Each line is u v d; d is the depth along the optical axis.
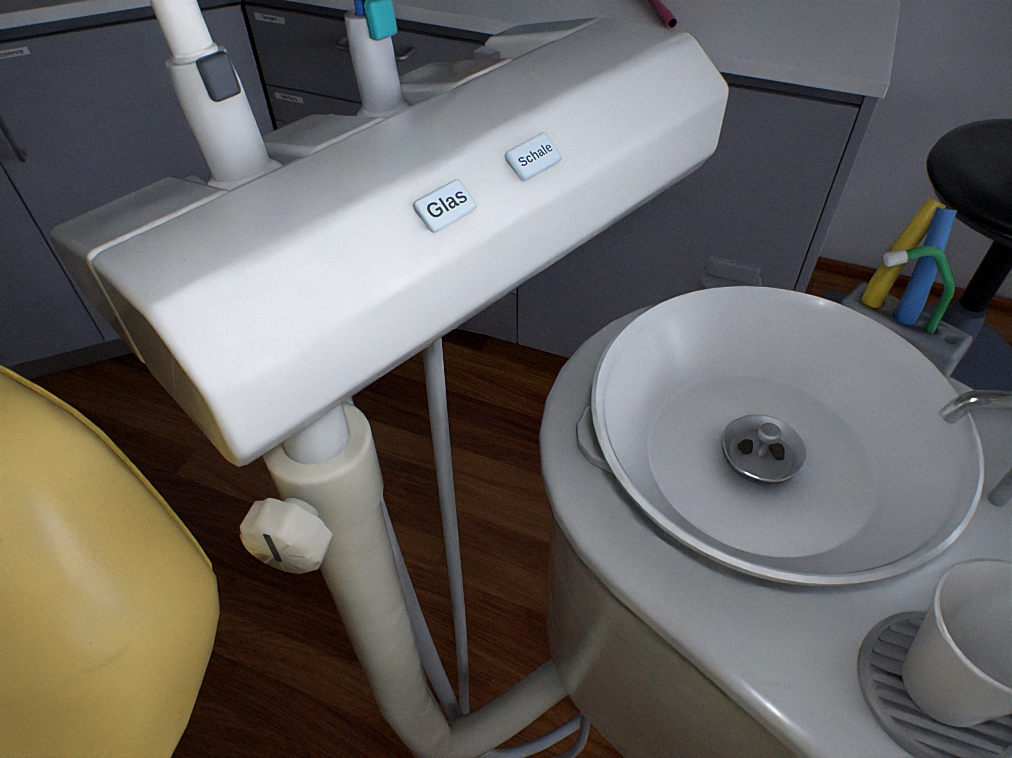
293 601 1.356
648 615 0.462
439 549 1.422
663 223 1.293
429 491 1.509
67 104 1.317
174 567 0.374
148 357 0.273
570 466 0.529
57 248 0.302
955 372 1.475
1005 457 0.528
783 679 0.428
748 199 1.199
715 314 0.540
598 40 0.349
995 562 0.380
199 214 0.266
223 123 0.291
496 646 1.295
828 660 0.435
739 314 0.541
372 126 0.306
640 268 1.381
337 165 0.282
